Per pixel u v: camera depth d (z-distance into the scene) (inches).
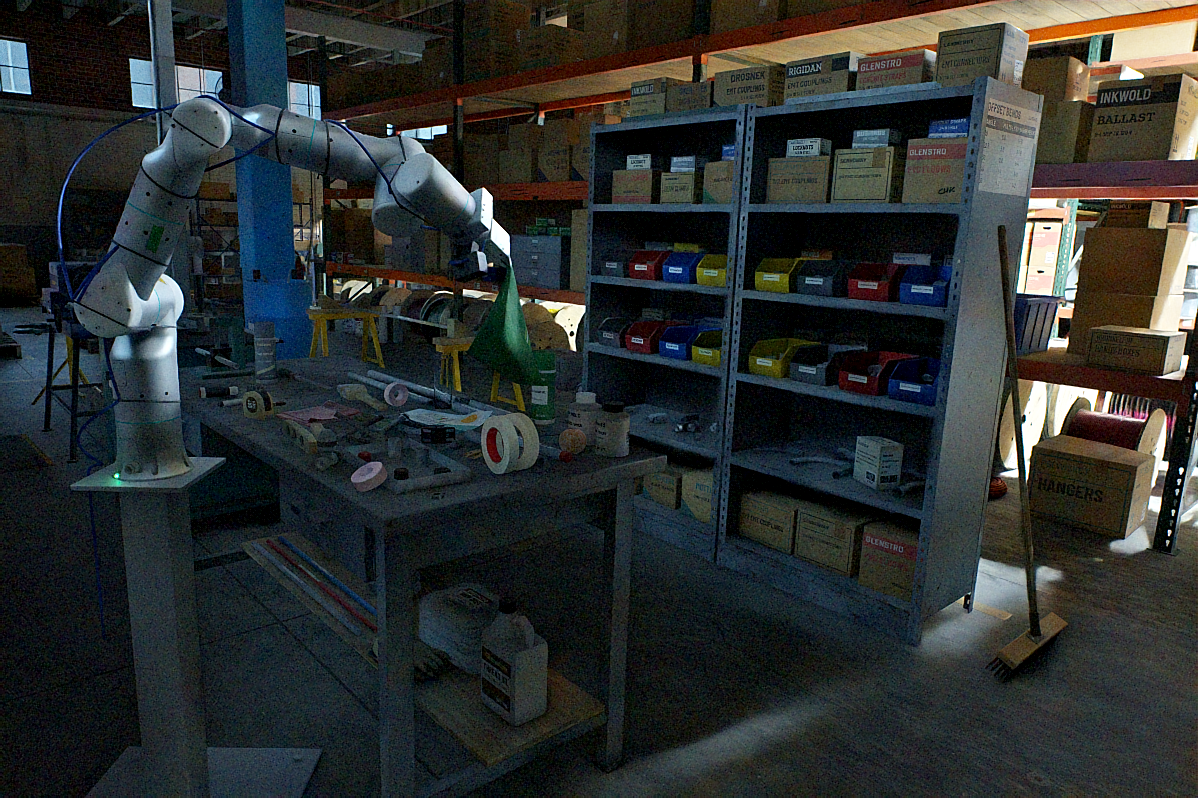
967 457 113.61
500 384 292.88
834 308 136.66
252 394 86.09
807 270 123.69
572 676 102.72
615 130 146.19
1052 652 112.87
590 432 80.25
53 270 199.99
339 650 107.09
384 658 64.88
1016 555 147.73
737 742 90.46
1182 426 147.03
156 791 73.17
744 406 136.47
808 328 138.20
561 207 296.11
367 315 257.06
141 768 82.20
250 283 278.80
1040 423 208.66
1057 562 145.10
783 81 131.30
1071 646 114.74
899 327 128.34
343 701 95.71
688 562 139.63
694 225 157.65
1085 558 147.40
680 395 165.41
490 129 734.28
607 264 153.27
